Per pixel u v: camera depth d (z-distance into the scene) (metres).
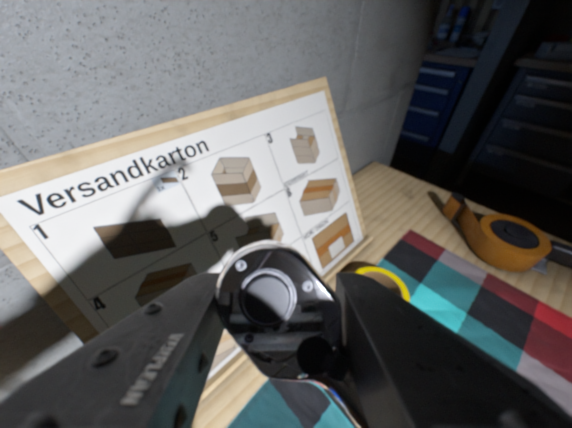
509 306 0.403
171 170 0.277
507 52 1.276
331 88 0.465
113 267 0.251
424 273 0.452
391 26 0.499
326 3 0.364
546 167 1.522
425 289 0.428
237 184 0.327
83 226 0.235
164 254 0.279
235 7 0.282
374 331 0.073
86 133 0.245
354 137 0.617
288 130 0.370
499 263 0.447
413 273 0.453
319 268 0.433
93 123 0.245
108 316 0.252
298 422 0.299
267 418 0.302
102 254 0.245
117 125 0.260
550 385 0.322
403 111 0.744
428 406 0.050
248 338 0.087
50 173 0.218
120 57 0.235
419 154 1.872
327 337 0.087
